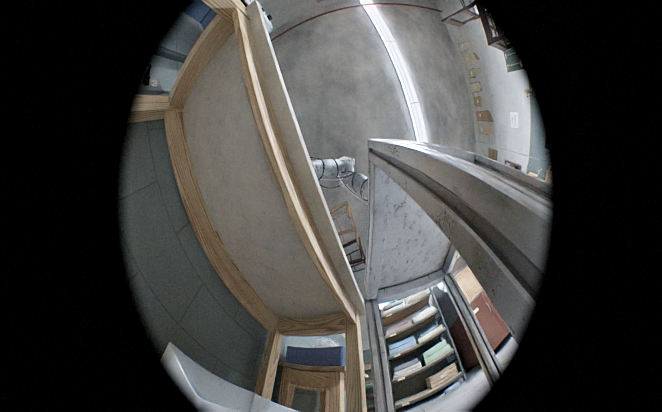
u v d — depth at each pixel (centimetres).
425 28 129.6
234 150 31.5
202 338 18.5
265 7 85.6
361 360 32.7
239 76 24.0
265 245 41.8
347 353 35.2
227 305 38.7
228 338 29.9
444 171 6.6
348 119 227.2
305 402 39.4
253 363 33.2
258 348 41.7
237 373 22.5
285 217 38.1
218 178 34.2
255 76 20.7
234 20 11.3
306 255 42.4
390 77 194.2
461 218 5.3
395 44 158.8
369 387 61.2
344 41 171.2
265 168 33.6
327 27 157.8
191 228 32.5
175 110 19.0
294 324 54.0
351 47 176.1
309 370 40.5
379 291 42.9
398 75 187.4
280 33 156.5
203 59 16.0
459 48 115.0
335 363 43.5
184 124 25.6
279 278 46.9
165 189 20.6
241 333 37.9
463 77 156.6
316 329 49.2
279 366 45.7
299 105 218.4
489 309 64.5
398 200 32.9
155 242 13.3
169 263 17.5
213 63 19.9
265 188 35.4
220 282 40.3
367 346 188.9
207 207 38.0
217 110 26.7
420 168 9.7
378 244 32.6
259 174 34.1
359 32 160.9
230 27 14.2
